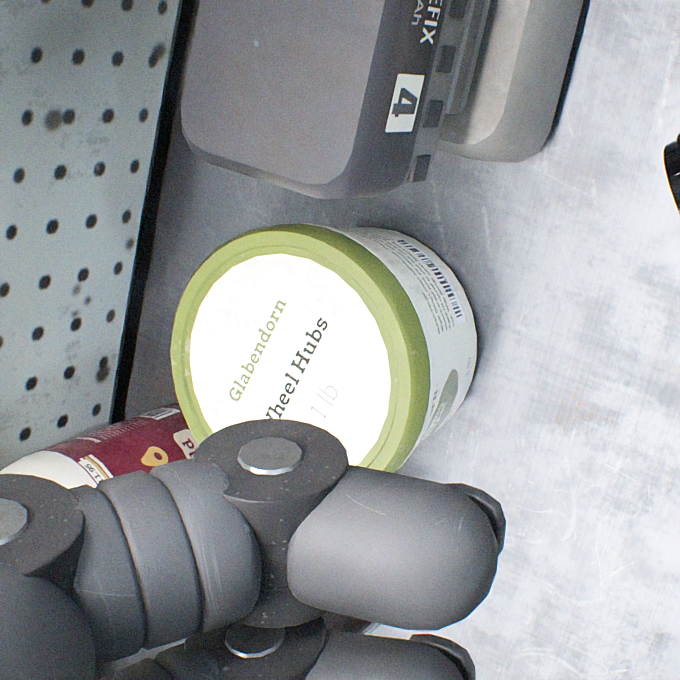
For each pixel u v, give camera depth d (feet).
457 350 1.555
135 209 1.791
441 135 1.444
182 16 1.791
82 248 1.708
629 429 1.554
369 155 1.203
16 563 0.397
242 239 1.483
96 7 1.550
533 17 1.366
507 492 1.661
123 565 0.420
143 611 0.428
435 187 1.632
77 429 1.850
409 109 1.238
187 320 1.554
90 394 1.850
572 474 1.607
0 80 1.440
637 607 1.592
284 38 1.207
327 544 0.445
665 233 1.483
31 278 1.628
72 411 1.822
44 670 0.362
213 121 1.269
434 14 1.217
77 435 1.855
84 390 1.832
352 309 1.426
